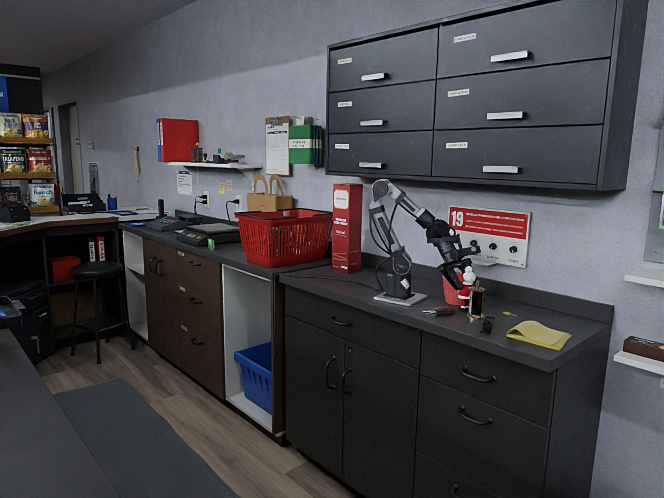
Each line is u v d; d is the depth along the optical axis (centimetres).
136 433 245.4
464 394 149.5
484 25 154.7
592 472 164.2
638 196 145.1
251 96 291.3
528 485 136.6
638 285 147.8
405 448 170.8
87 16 368.8
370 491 187.3
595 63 131.9
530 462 135.4
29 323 313.9
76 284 332.3
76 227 342.7
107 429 248.4
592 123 134.2
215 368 267.8
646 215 144.1
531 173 148.8
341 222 214.3
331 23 233.9
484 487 147.8
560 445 138.9
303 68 252.9
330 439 202.4
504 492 142.7
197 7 327.6
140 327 369.9
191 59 341.8
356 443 190.3
